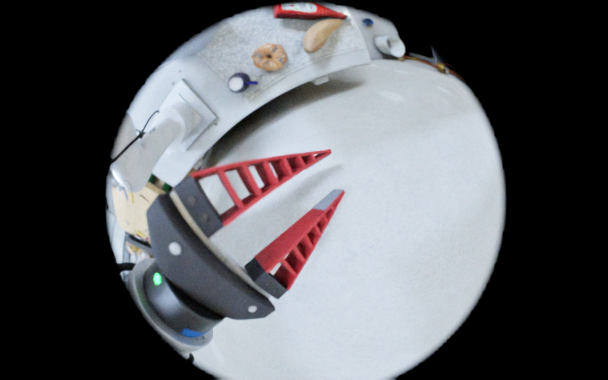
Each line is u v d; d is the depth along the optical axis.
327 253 0.183
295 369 0.090
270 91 0.286
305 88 0.581
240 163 0.063
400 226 0.155
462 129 0.135
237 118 0.324
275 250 0.094
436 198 0.141
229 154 0.520
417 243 0.133
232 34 0.088
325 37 0.136
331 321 0.131
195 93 0.193
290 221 0.233
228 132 0.770
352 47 0.182
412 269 0.122
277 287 0.084
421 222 0.142
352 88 0.389
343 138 0.272
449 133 0.157
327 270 0.171
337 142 0.274
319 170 0.257
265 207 0.273
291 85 0.285
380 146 0.224
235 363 0.105
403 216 0.158
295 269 0.101
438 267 0.102
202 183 0.541
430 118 0.194
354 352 0.090
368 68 0.500
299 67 0.237
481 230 0.070
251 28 0.091
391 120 0.241
